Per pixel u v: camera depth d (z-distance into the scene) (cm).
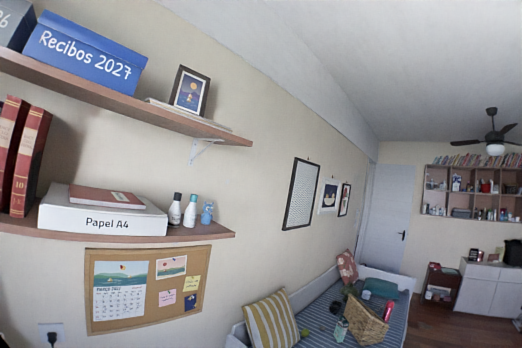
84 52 31.9
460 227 224.1
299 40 132.3
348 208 221.3
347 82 178.3
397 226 279.8
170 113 47.4
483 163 212.5
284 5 105.3
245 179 97.0
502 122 157.3
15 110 22.9
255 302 96.8
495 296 134.3
